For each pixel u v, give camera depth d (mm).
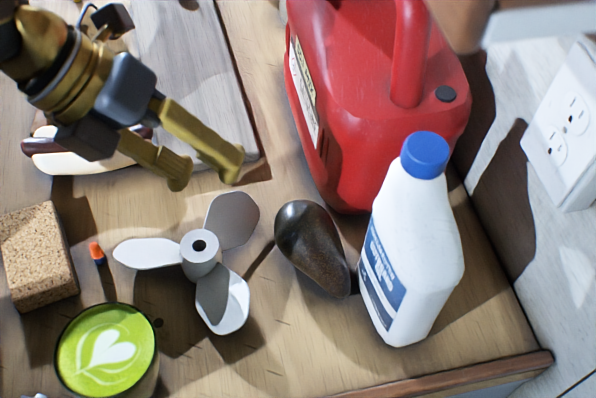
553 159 483
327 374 575
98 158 441
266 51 841
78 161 667
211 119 737
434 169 451
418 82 548
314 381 571
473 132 678
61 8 876
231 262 642
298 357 584
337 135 579
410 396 561
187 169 541
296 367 578
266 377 571
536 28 234
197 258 591
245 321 572
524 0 219
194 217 673
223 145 478
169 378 566
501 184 633
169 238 656
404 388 555
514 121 589
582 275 519
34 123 728
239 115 743
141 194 688
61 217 665
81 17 459
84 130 419
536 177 566
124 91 415
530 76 551
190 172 543
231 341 590
